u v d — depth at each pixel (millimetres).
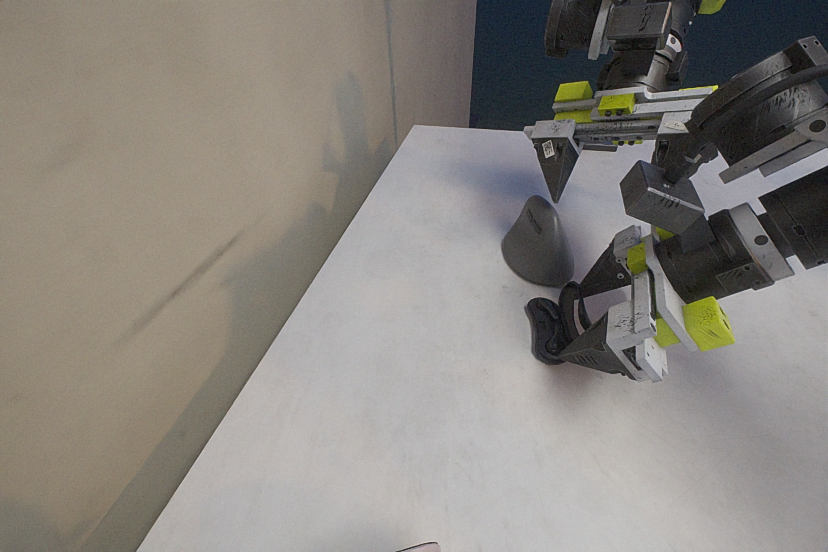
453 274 463
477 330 399
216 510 283
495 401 339
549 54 452
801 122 241
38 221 244
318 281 462
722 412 326
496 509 277
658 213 266
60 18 242
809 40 241
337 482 294
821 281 436
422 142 747
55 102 245
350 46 637
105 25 268
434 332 398
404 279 459
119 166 289
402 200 592
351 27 631
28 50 229
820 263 257
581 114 412
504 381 354
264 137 450
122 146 289
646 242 325
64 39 246
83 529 302
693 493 282
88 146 267
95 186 275
